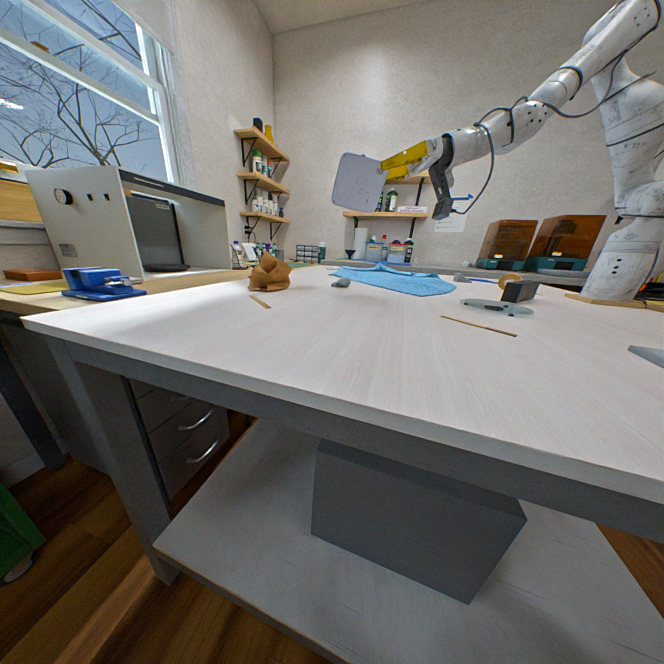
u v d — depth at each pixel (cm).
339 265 150.5
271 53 168.7
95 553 62.3
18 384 70.5
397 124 163.1
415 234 184.1
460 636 39.1
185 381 24.1
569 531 55.3
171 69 103.3
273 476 64.3
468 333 32.9
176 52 104.0
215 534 50.9
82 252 71.4
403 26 145.0
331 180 188.5
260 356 22.7
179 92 108.2
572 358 26.4
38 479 80.1
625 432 15.2
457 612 41.7
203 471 86.1
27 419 73.6
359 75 159.9
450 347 27.5
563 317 45.4
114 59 87.1
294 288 59.9
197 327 29.3
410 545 42.0
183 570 47.8
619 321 44.8
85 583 56.8
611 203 145.2
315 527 50.1
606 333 36.6
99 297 43.8
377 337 29.4
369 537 45.1
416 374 21.0
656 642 39.7
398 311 42.8
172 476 70.9
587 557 50.6
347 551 49.3
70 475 82.0
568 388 20.1
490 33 135.4
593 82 52.3
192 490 79.3
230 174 149.8
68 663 46.2
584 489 14.4
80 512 71.3
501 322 39.4
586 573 48.0
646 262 57.0
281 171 197.6
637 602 44.3
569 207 151.7
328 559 47.8
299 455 71.3
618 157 55.0
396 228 186.7
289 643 49.9
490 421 15.5
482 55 139.4
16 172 68.2
